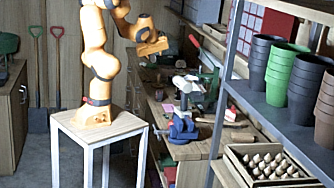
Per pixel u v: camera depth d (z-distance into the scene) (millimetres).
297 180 1380
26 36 3335
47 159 3105
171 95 2399
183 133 1769
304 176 1505
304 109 1092
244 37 1828
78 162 3104
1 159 2770
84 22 1628
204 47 3028
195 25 2573
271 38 1413
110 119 1867
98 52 1758
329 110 943
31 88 3538
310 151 970
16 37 3058
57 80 3444
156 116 2082
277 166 1563
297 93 1091
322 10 911
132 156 3020
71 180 2854
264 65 1330
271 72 1222
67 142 3406
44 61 3423
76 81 3610
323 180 875
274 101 1253
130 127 1851
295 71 1082
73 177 2894
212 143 1610
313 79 1043
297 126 1117
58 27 3345
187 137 1783
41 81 3532
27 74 3475
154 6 3485
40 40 3377
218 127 1566
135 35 1972
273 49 1207
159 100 2269
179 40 3656
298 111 1105
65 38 3420
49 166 3009
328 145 984
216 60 2647
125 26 2019
